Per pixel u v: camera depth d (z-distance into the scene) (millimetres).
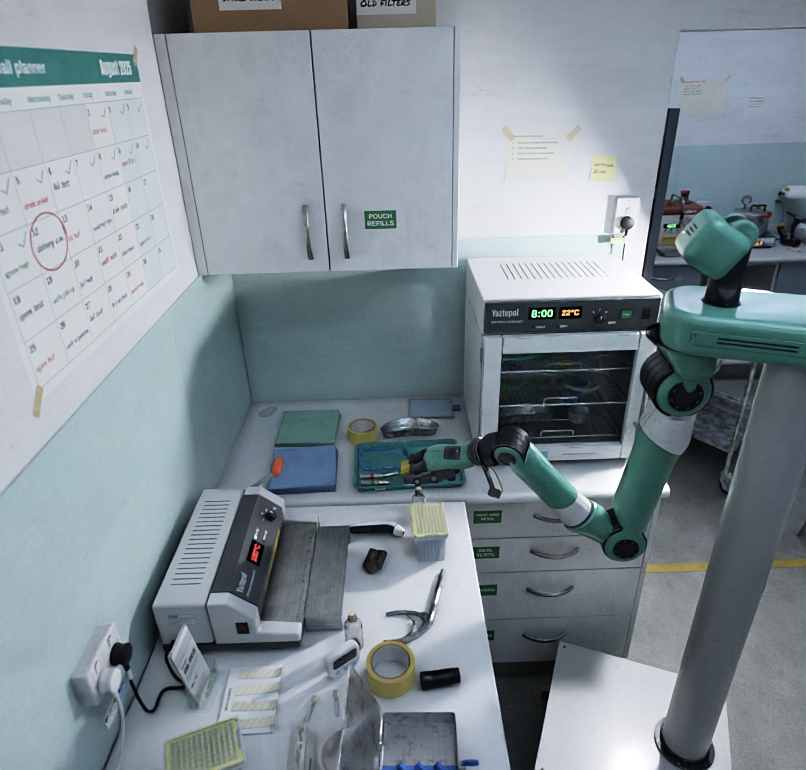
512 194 1988
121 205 1273
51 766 955
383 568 1538
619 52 1805
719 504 3078
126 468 1247
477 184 1971
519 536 1882
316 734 1160
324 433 2079
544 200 1999
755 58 3820
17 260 919
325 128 1578
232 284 2098
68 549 1023
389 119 1572
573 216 2026
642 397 1756
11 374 897
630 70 1828
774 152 4079
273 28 1502
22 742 886
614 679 1893
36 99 982
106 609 1146
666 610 2497
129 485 1259
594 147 1927
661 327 1176
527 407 2020
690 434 1277
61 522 1005
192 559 1373
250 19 1491
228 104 1547
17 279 918
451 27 1479
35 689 920
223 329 1972
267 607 1375
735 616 1394
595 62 1816
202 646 1313
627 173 1966
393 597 1454
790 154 4087
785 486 1221
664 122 1897
